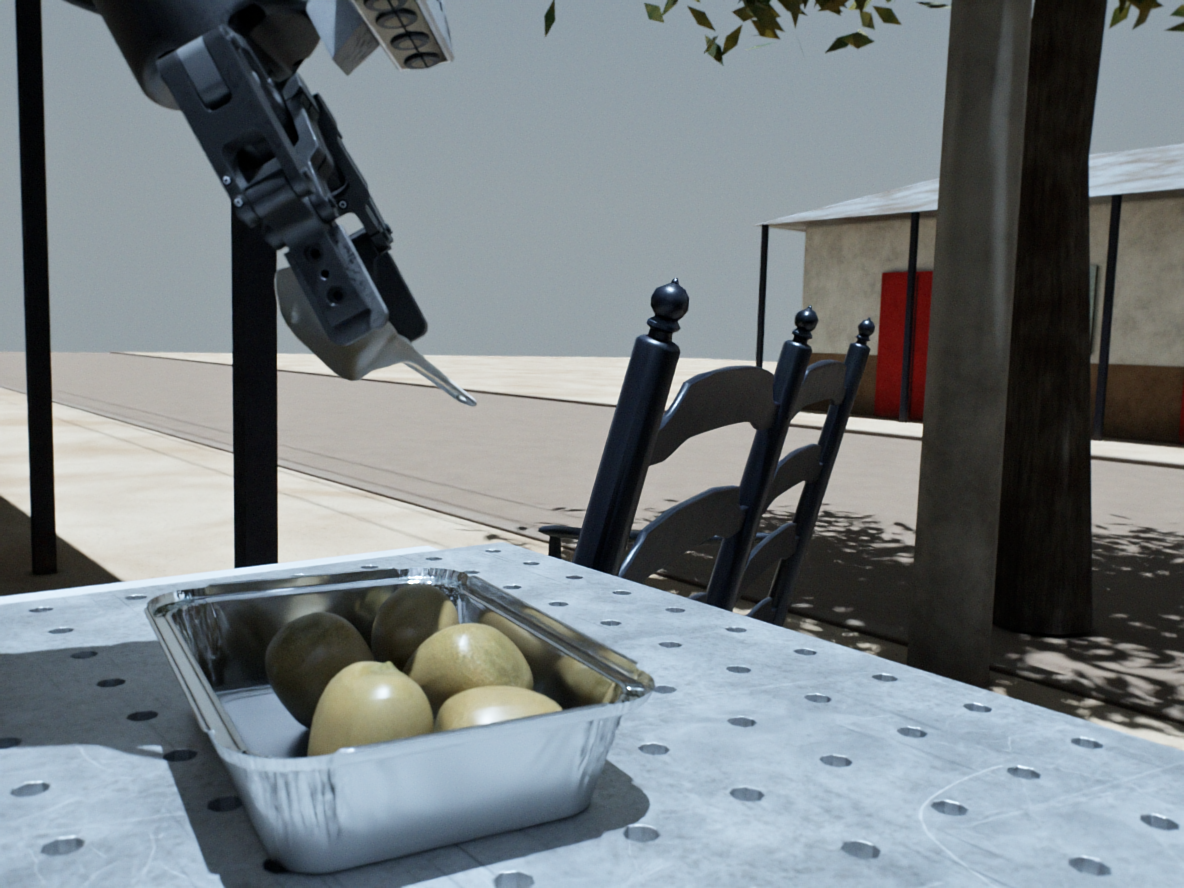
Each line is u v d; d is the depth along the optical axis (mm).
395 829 318
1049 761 412
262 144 367
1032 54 3890
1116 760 414
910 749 420
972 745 426
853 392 2039
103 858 317
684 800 368
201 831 336
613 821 350
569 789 348
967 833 349
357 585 498
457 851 327
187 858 318
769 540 1762
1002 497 4050
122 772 378
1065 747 427
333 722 336
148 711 439
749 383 1247
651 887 309
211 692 347
